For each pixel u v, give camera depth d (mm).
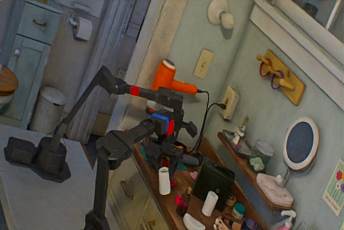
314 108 2561
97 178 2127
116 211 2924
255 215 2736
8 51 4094
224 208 2776
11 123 4234
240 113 2964
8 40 4133
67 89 4571
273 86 2796
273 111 2769
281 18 2778
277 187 2577
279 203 2515
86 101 4569
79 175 2794
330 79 2490
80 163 2884
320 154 2493
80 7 4318
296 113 2645
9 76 3874
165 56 2879
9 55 4063
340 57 2555
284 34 2765
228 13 2832
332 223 2384
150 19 2859
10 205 2372
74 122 4596
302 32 2711
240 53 3038
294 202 2572
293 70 2702
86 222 2269
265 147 2669
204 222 2582
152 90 2646
